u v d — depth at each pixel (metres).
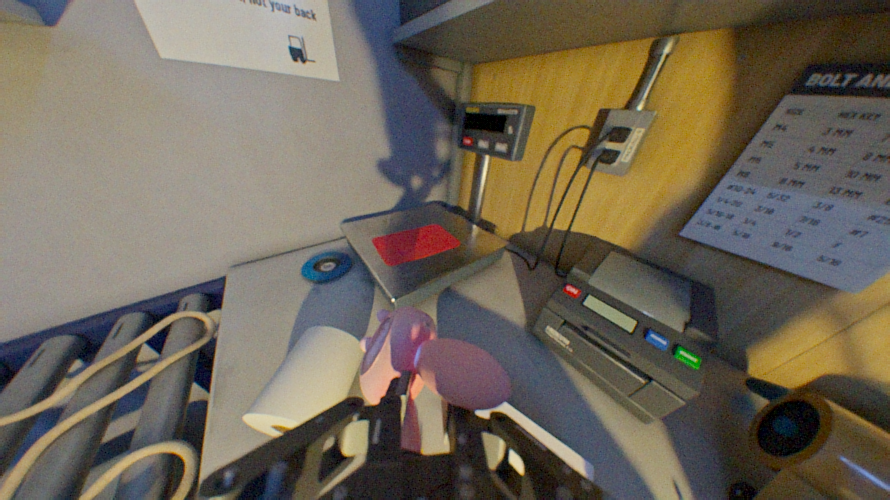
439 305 0.468
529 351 0.387
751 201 0.313
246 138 0.445
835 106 0.239
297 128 0.492
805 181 0.271
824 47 0.241
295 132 0.493
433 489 0.062
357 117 0.560
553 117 0.520
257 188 0.497
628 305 0.326
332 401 0.243
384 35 0.511
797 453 0.204
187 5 0.326
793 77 0.264
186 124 0.385
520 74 0.552
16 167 0.296
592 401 0.321
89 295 0.403
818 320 0.299
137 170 0.373
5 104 0.270
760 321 0.347
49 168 0.315
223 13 0.351
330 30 0.446
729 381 0.358
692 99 0.340
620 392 0.309
